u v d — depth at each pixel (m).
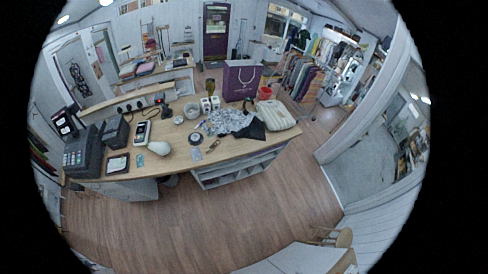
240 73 0.749
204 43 3.270
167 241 0.783
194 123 0.755
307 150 1.731
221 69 3.383
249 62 0.823
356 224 0.528
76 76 1.076
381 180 1.094
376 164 1.423
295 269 0.334
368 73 1.742
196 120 0.773
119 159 0.506
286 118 0.777
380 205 0.383
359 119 0.858
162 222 0.928
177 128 0.717
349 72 2.417
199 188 1.282
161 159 0.569
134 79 1.427
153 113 0.785
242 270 0.567
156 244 0.719
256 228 0.995
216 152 0.634
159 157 0.575
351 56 2.118
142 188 0.812
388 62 0.324
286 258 0.538
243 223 1.038
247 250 0.810
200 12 2.438
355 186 1.197
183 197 1.181
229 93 0.845
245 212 1.127
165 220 0.953
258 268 0.535
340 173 1.415
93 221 0.535
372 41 1.158
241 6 2.580
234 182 1.370
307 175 1.439
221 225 1.011
